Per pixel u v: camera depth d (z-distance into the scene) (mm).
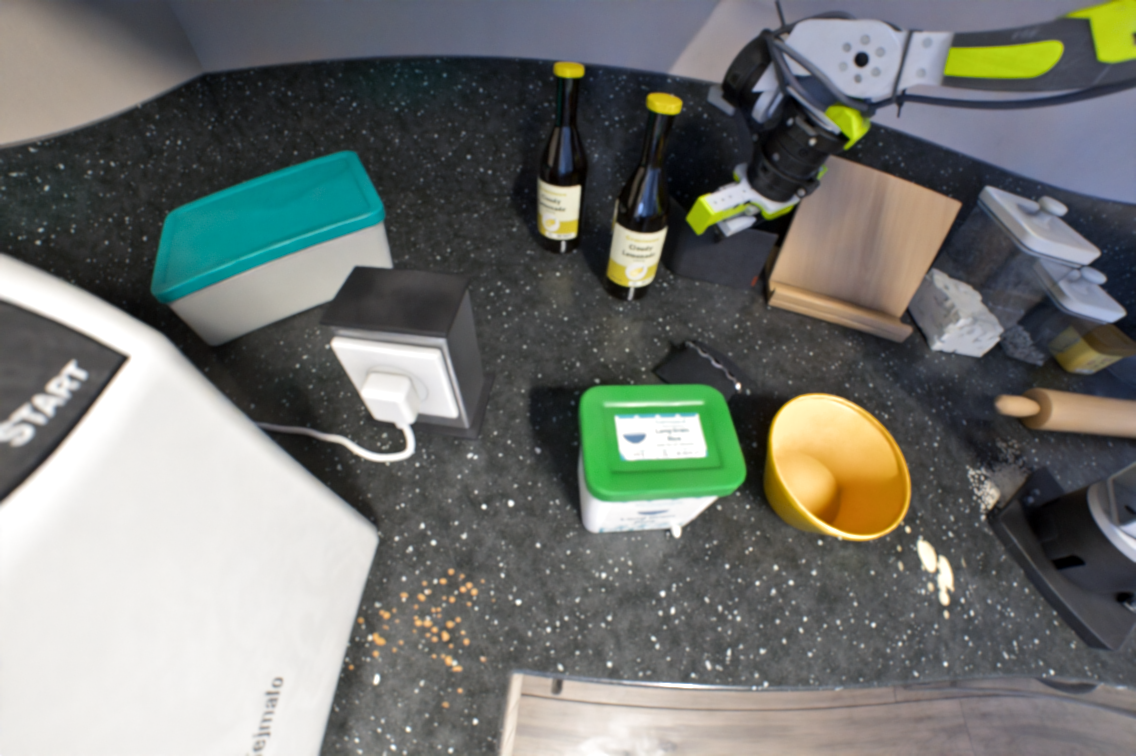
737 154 531
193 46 444
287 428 361
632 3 409
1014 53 181
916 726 915
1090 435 437
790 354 471
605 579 315
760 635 295
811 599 312
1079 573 295
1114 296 577
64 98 337
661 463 260
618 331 470
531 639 285
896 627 297
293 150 574
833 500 361
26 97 316
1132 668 278
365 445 365
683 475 253
